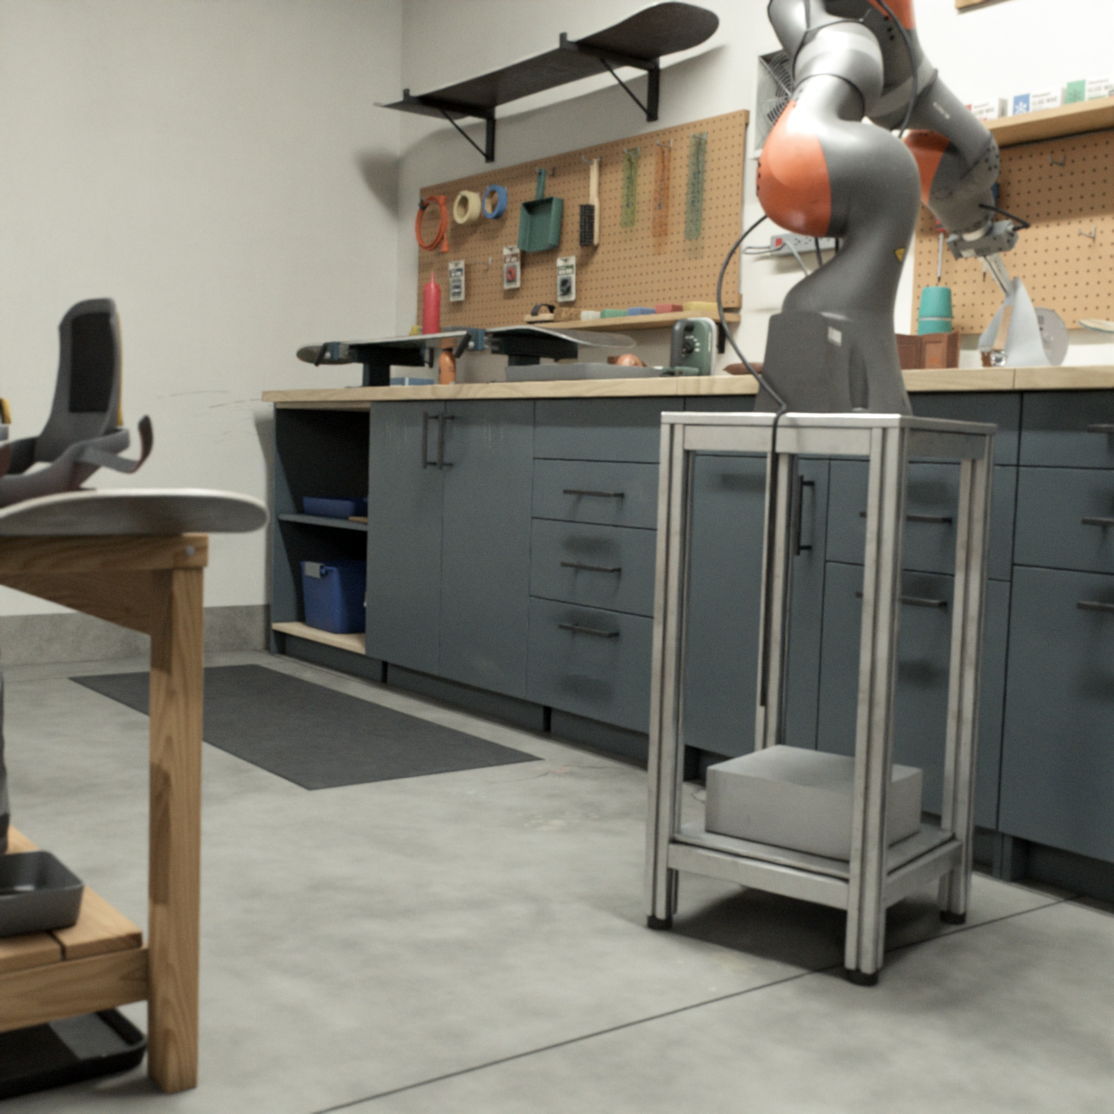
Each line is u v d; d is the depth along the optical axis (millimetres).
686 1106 1596
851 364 2068
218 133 4710
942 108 2405
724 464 3005
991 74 3097
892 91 2376
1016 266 3029
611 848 2619
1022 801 2432
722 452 3009
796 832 2104
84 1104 1555
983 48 3112
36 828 2630
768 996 1927
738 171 3697
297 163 4888
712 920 2234
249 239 4806
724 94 3767
